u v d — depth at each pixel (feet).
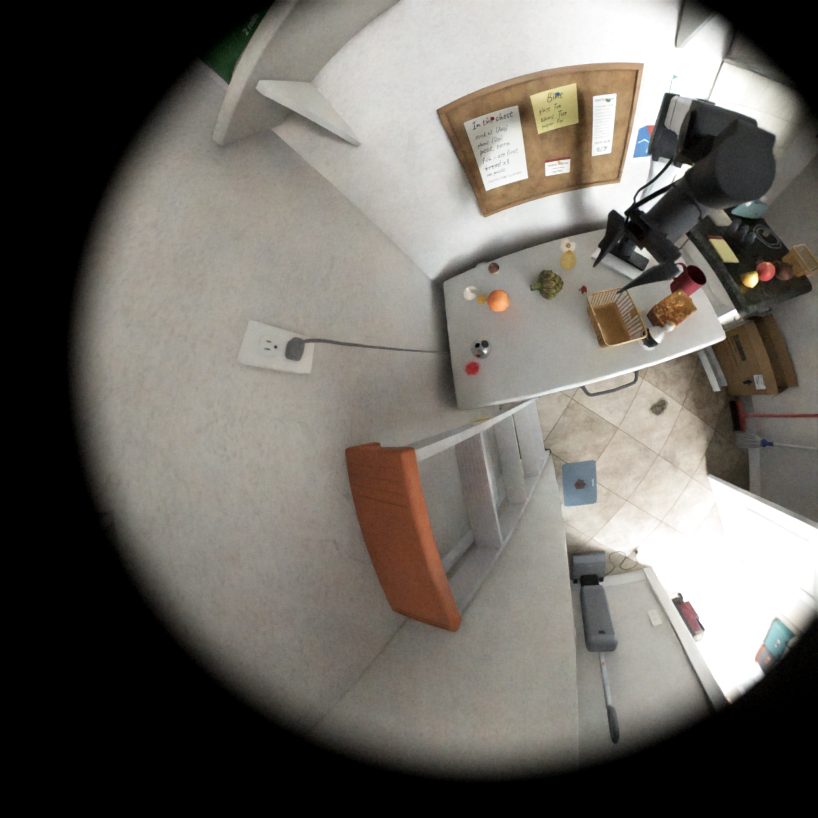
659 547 1.868
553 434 3.800
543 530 1.353
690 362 2.696
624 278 1.427
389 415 1.204
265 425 0.412
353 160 0.698
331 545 0.441
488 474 1.221
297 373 0.623
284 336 0.546
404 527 0.564
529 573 0.838
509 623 0.432
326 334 0.835
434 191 1.222
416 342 1.806
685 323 1.089
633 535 2.315
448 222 1.619
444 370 2.266
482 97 0.465
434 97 0.433
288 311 0.601
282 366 0.522
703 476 1.930
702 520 1.548
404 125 0.582
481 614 0.518
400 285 1.709
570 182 1.181
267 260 0.457
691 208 0.234
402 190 1.124
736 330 1.618
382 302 1.397
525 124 0.668
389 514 0.595
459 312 2.104
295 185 0.501
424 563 0.495
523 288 1.850
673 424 2.656
